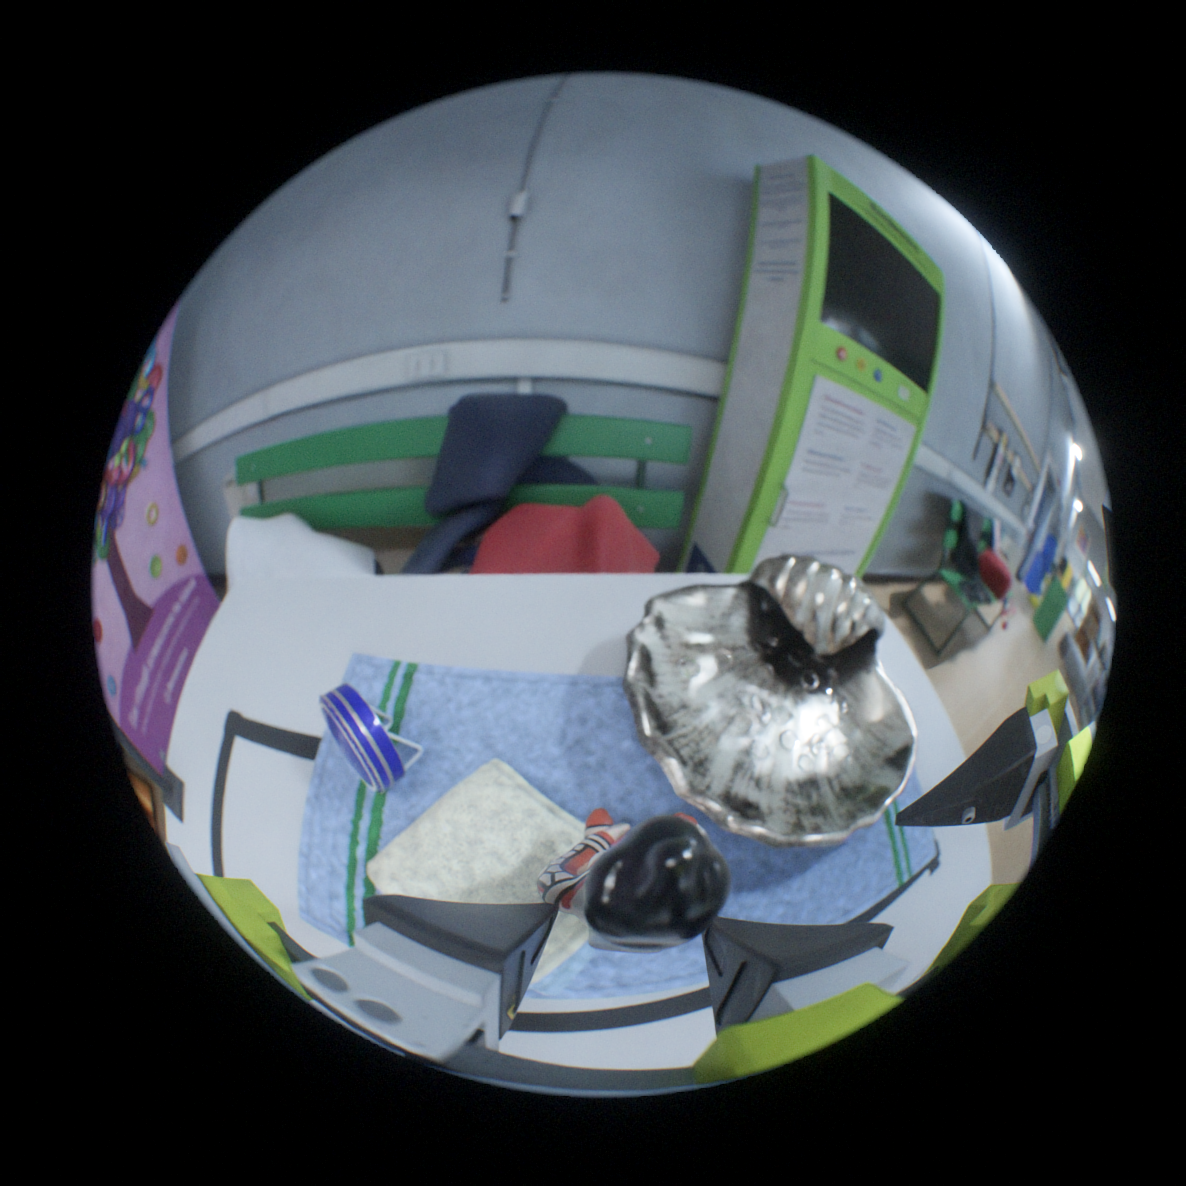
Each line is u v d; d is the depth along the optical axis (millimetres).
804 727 277
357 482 950
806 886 172
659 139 387
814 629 299
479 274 769
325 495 806
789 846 169
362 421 1010
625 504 966
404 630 336
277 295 500
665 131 343
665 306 928
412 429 785
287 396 789
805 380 721
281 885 99
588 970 126
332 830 165
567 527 695
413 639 330
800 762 249
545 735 273
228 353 531
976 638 1684
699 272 839
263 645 274
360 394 942
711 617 341
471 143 310
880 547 1792
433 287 761
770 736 271
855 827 166
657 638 308
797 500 985
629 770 257
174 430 535
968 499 1620
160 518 502
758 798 214
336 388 851
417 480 997
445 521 768
